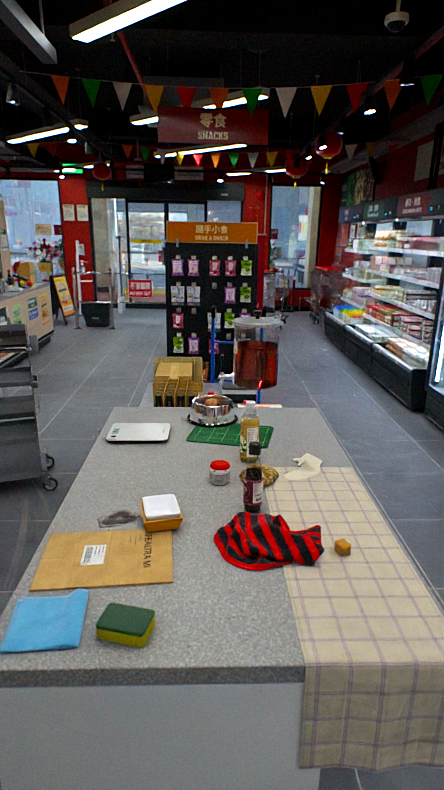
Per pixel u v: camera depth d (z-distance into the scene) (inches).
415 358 198.75
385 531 51.46
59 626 37.80
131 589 42.51
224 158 407.40
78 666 34.96
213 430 76.77
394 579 44.30
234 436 74.63
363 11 143.27
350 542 49.48
